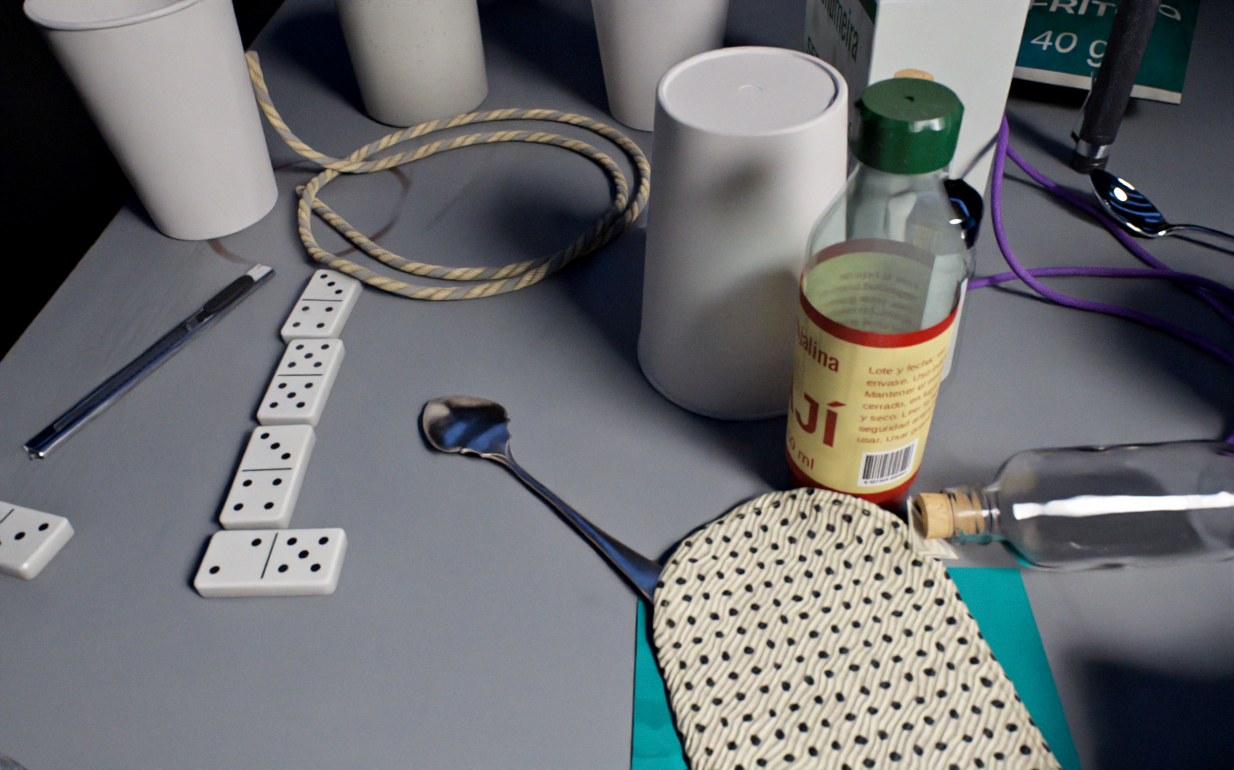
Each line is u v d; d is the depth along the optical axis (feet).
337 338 1.368
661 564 1.052
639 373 1.284
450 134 1.808
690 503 1.113
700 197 1.031
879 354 0.888
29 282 4.532
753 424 1.201
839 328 0.888
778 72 1.075
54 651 1.015
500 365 1.312
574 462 1.171
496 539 1.091
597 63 1.999
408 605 1.032
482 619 1.014
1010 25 1.213
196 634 1.020
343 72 2.039
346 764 0.904
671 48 1.637
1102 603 0.985
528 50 2.067
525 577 1.050
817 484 1.044
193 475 1.193
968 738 0.875
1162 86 1.641
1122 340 1.277
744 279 1.076
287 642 1.007
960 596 0.981
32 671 0.999
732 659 0.948
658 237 1.121
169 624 1.032
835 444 0.987
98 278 1.523
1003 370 1.247
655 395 1.250
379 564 1.075
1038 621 0.974
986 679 0.917
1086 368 1.241
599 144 1.747
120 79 1.356
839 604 0.987
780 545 1.046
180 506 1.156
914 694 0.910
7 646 1.023
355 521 1.123
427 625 1.012
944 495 0.994
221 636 1.017
